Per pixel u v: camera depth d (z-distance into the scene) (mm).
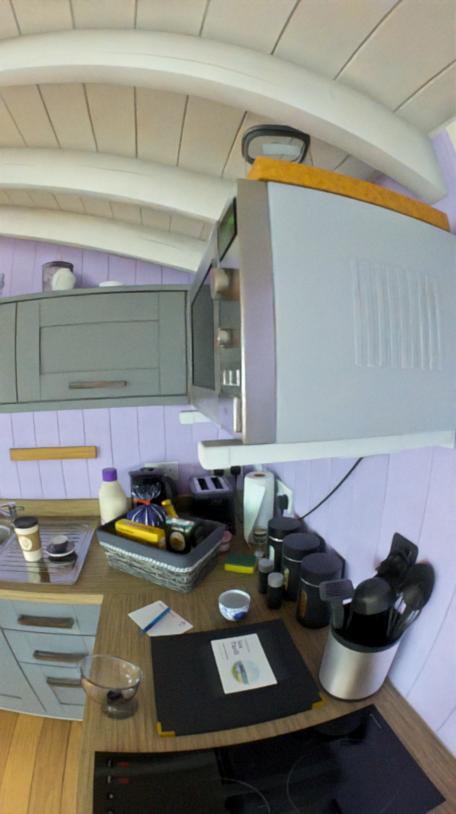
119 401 1068
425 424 338
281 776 292
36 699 865
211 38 233
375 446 377
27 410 1012
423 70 183
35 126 454
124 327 1045
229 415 324
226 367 358
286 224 279
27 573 893
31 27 156
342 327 303
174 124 465
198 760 335
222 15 183
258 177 267
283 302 289
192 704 457
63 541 1077
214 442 363
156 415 1408
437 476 439
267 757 337
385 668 429
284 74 263
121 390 1064
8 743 715
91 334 1028
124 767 305
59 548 1023
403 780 221
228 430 362
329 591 493
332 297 297
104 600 806
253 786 276
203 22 200
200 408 596
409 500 505
